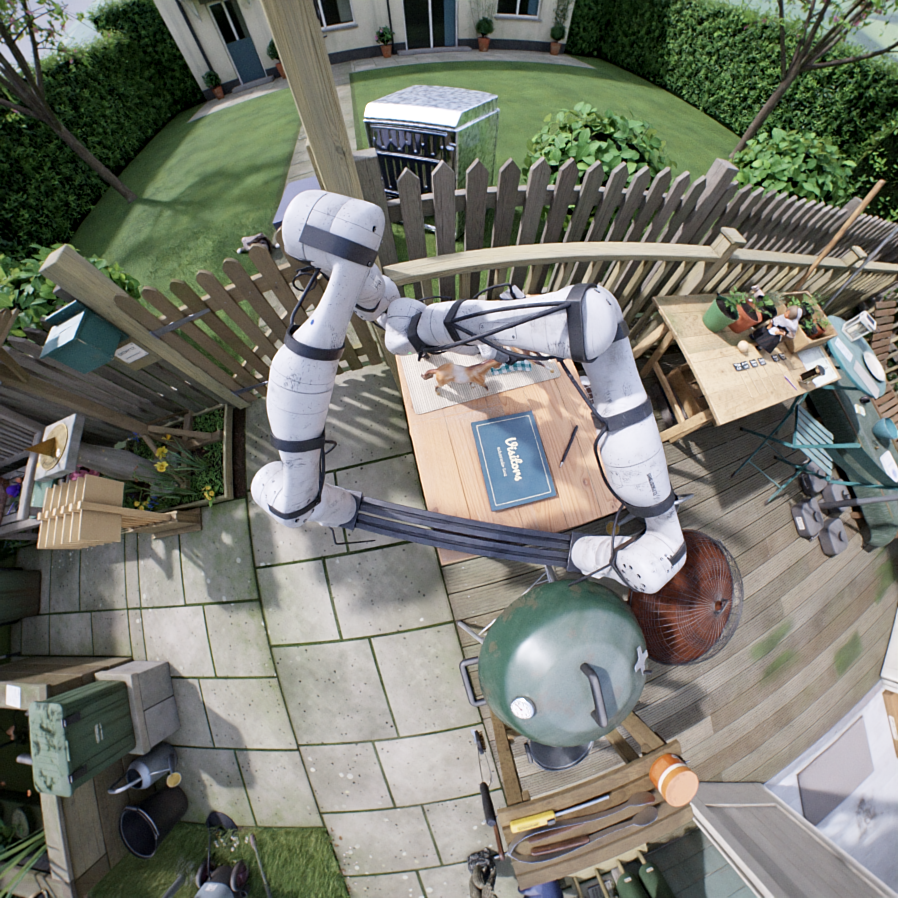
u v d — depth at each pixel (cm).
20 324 82.6
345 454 158.1
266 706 113.1
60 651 108.8
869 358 102.0
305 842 86.5
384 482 153.6
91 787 64.1
